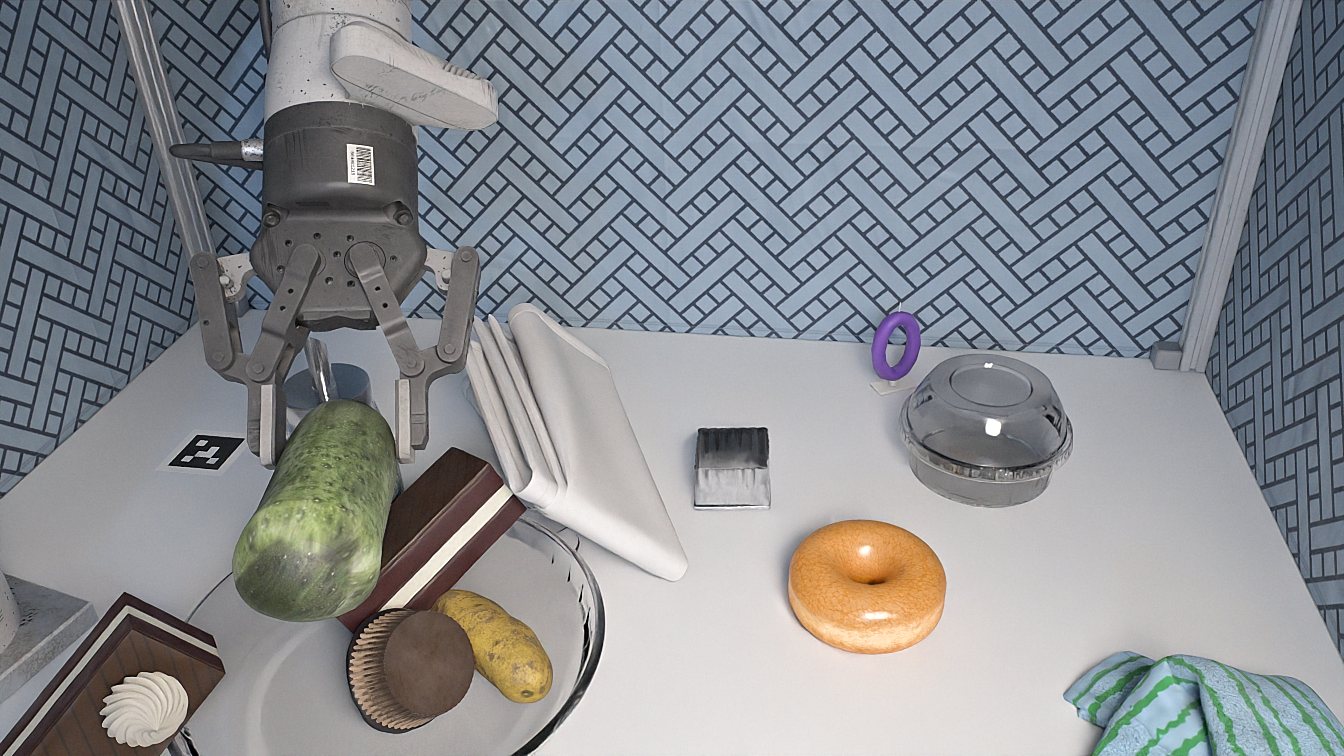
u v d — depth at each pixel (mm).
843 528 662
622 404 864
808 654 629
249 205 967
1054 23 776
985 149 832
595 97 861
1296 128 724
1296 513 687
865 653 618
